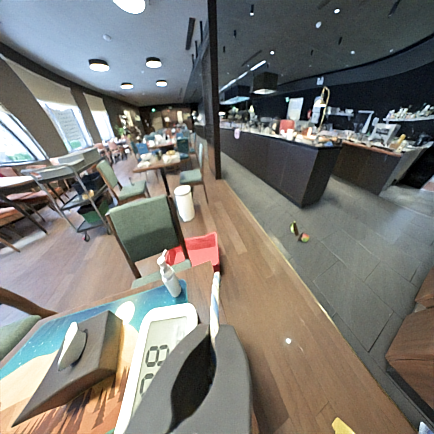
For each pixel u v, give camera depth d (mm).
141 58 3310
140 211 617
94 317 264
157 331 294
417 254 1300
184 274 448
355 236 1601
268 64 4295
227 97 8909
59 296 1030
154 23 2123
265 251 1480
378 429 524
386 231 1642
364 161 2656
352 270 1228
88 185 1557
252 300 1081
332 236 1622
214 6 1623
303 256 1406
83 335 230
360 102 3692
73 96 3696
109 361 231
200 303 375
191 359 82
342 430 497
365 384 628
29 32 2104
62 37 2133
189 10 1942
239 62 4254
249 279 1229
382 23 2075
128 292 393
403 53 2691
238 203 2307
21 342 273
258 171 3136
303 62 3920
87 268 1294
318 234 1663
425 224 1723
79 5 1657
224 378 64
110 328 267
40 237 1678
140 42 2600
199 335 102
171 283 344
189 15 2053
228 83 6960
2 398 217
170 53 3322
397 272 1150
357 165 2819
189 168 4007
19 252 1440
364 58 3111
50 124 2876
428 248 1360
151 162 1708
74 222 1984
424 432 514
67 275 1207
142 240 666
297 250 1474
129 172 4062
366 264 1264
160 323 308
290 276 1232
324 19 2050
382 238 1542
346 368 695
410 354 546
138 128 10570
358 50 2810
